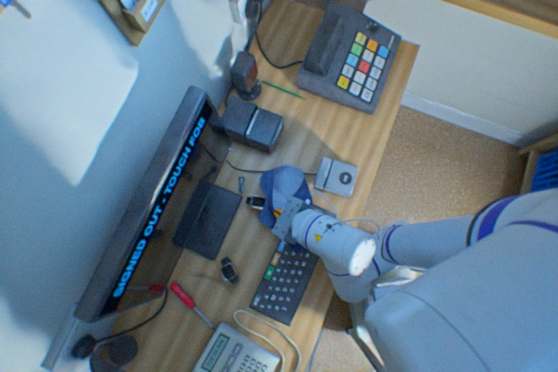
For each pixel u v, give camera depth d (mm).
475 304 195
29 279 556
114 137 630
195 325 911
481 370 172
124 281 599
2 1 334
